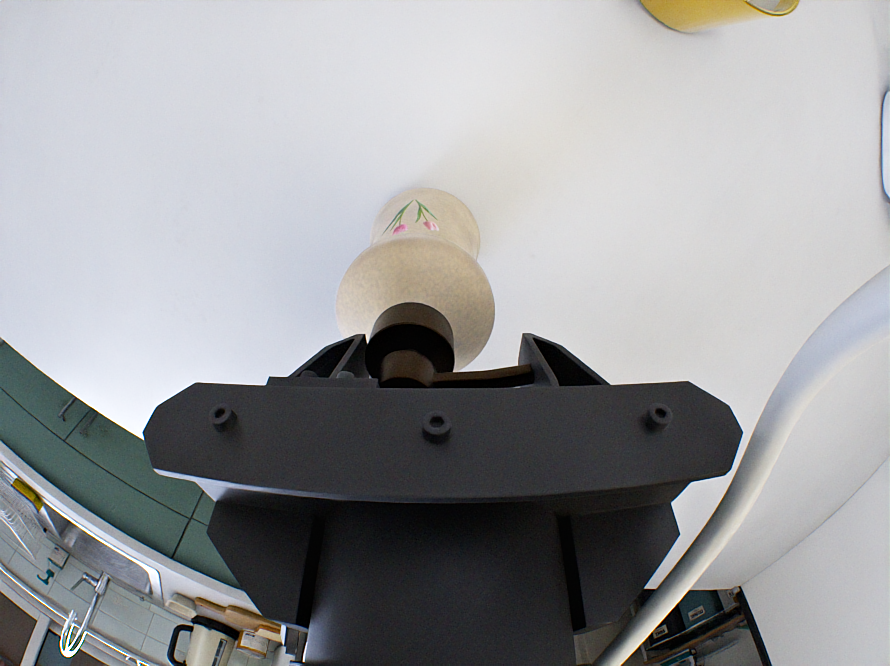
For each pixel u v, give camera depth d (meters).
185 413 0.060
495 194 0.247
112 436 0.825
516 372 0.113
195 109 0.206
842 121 0.188
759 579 0.704
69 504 0.580
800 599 0.553
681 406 0.060
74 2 0.132
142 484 0.797
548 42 0.193
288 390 0.065
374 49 0.196
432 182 0.243
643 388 0.064
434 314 0.132
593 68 0.201
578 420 0.060
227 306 0.288
